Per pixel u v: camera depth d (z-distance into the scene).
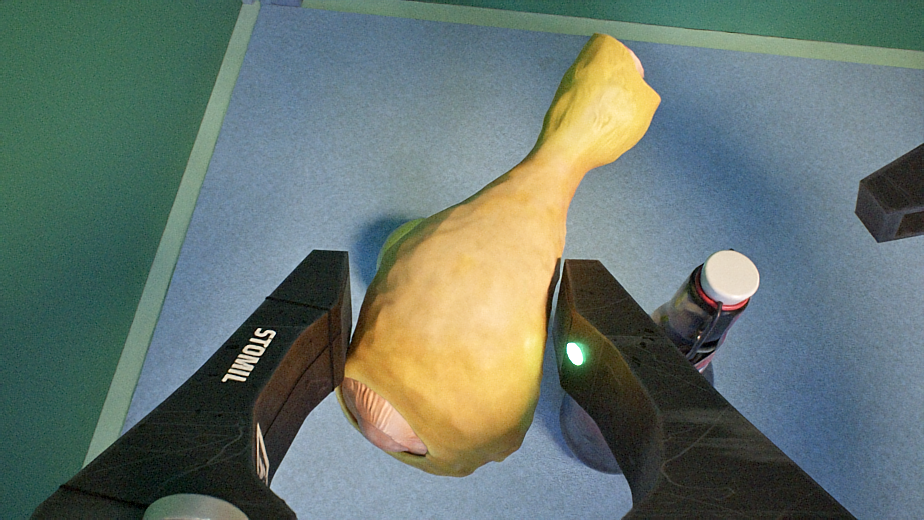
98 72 0.459
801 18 0.707
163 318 0.540
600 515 0.486
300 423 0.159
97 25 0.452
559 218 0.180
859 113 0.680
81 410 0.479
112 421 0.503
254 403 0.132
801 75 0.700
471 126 0.647
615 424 0.155
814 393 0.538
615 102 0.181
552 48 0.701
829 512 0.120
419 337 0.159
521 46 0.700
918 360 0.555
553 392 0.527
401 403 0.167
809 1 0.688
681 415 0.136
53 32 0.407
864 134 0.667
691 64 0.700
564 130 0.182
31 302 0.411
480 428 0.164
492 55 0.692
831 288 0.583
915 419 0.532
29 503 0.429
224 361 0.140
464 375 0.159
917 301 0.581
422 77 0.673
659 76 0.690
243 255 0.570
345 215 0.593
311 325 0.150
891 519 0.495
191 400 0.132
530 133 0.647
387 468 0.494
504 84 0.674
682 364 0.147
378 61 0.680
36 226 0.409
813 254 0.599
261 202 0.595
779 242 0.603
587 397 0.166
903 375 0.549
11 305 0.393
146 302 0.549
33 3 0.387
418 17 0.717
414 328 0.159
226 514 0.102
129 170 0.513
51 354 0.437
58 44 0.413
